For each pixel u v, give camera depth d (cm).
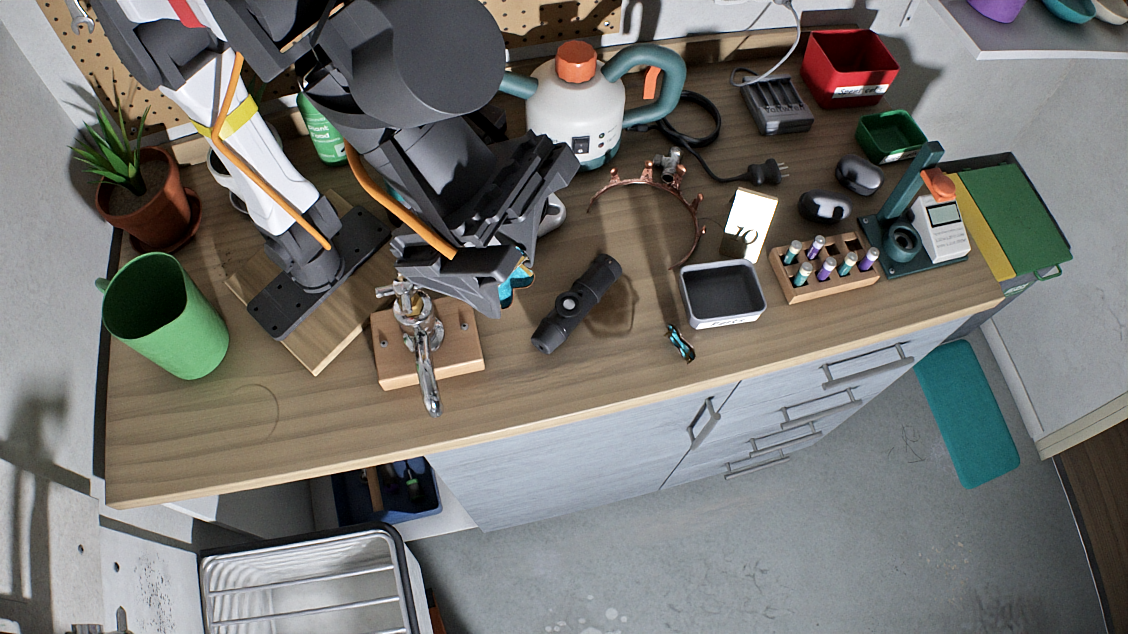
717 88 94.2
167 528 82.3
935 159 68.8
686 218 82.8
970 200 135.1
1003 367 163.6
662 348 74.3
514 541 147.3
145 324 70.3
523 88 78.1
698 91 93.8
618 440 91.3
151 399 71.3
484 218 34.0
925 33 100.8
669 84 79.7
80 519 60.2
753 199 74.8
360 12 24.8
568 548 146.5
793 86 91.4
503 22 81.0
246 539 109.0
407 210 34.3
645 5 86.0
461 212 34.9
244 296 76.4
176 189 76.2
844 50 93.3
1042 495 147.1
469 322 72.7
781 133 89.7
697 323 73.1
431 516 139.9
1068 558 137.9
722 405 89.6
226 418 70.4
